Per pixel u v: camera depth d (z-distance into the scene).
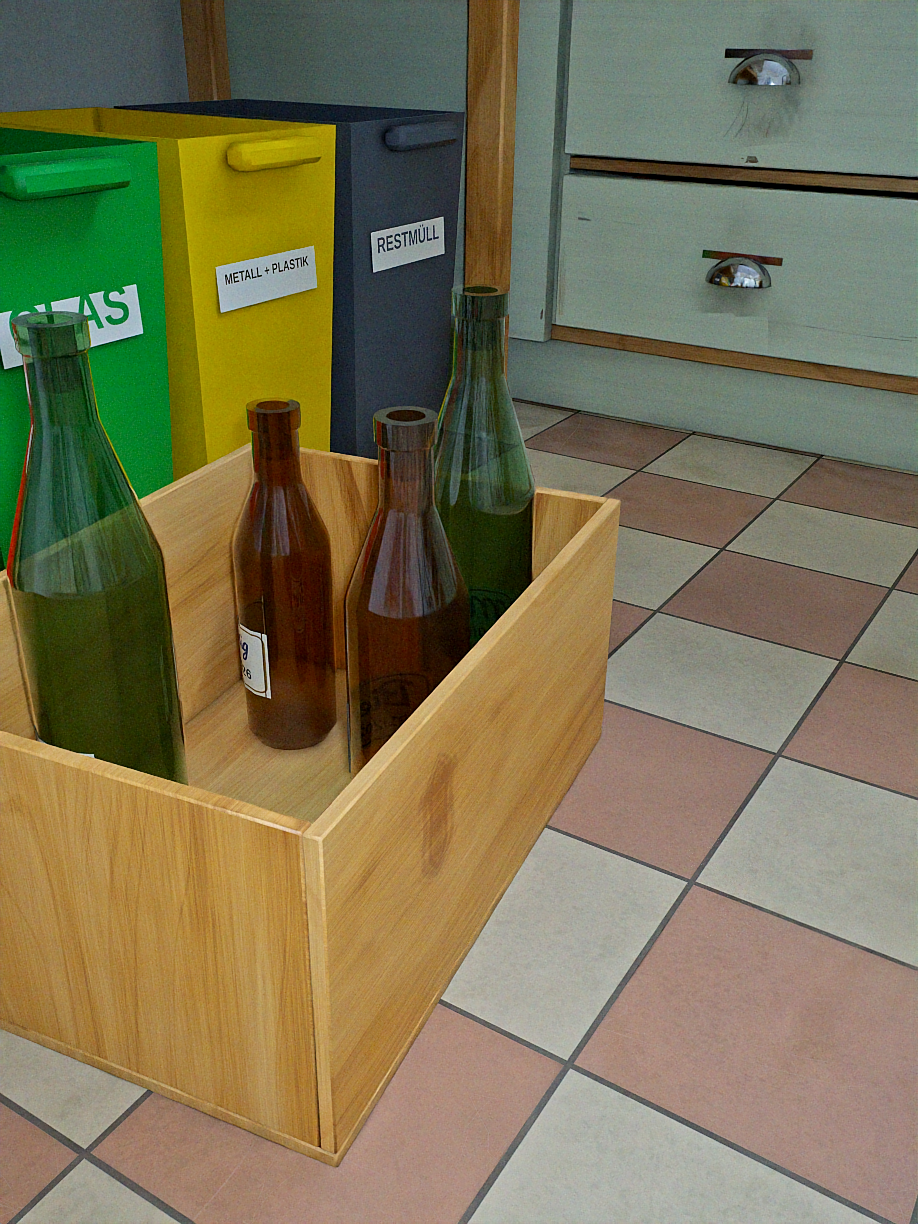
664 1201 0.470
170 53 1.378
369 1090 0.497
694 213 1.210
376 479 0.752
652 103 1.190
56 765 0.445
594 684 0.726
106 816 0.446
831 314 1.175
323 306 1.088
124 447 0.925
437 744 0.490
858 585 0.987
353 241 1.098
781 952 0.595
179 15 1.375
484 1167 0.482
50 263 0.815
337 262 1.117
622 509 1.137
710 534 1.083
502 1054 0.534
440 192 1.197
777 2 1.095
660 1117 0.505
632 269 1.269
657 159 1.210
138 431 0.932
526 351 1.436
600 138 1.233
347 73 1.365
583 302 1.315
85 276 0.843
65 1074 0.522
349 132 1.049
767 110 1.134
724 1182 0.478
